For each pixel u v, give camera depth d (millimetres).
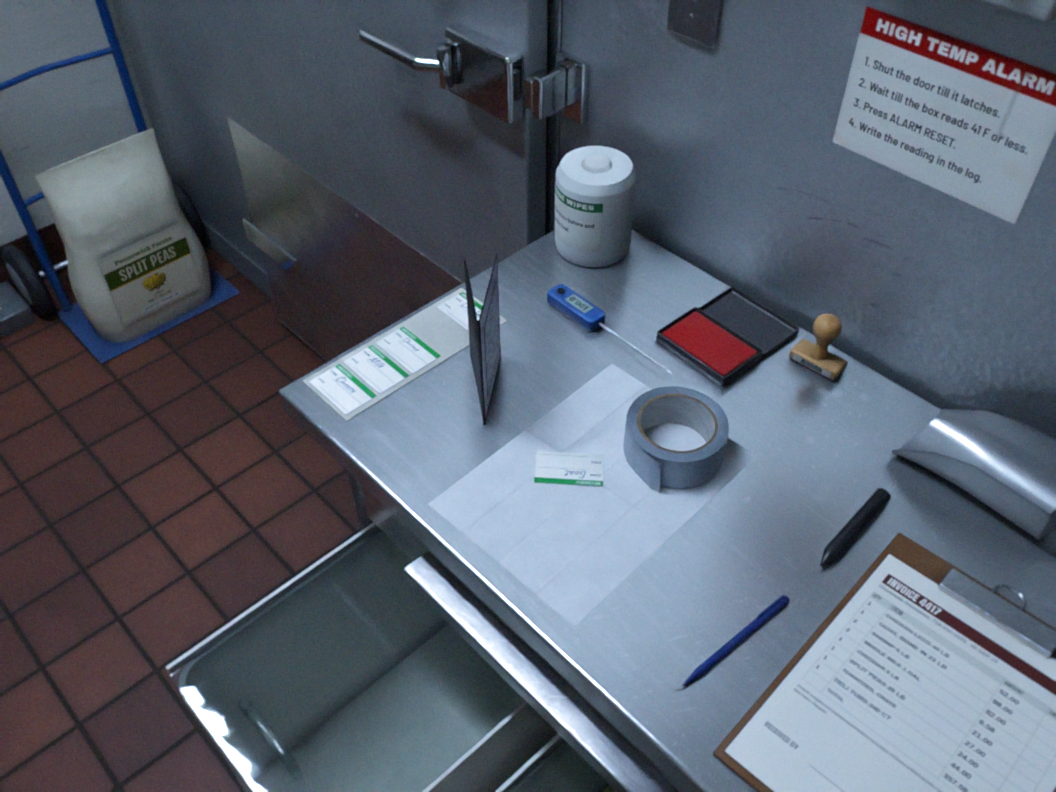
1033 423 1037
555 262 1298
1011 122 890
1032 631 888
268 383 2417
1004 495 950
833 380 1134
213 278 2700
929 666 874
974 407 1084
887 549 965
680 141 1215
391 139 1645
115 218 2310
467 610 1018
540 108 1291
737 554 967
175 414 2347
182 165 2659
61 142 2544
